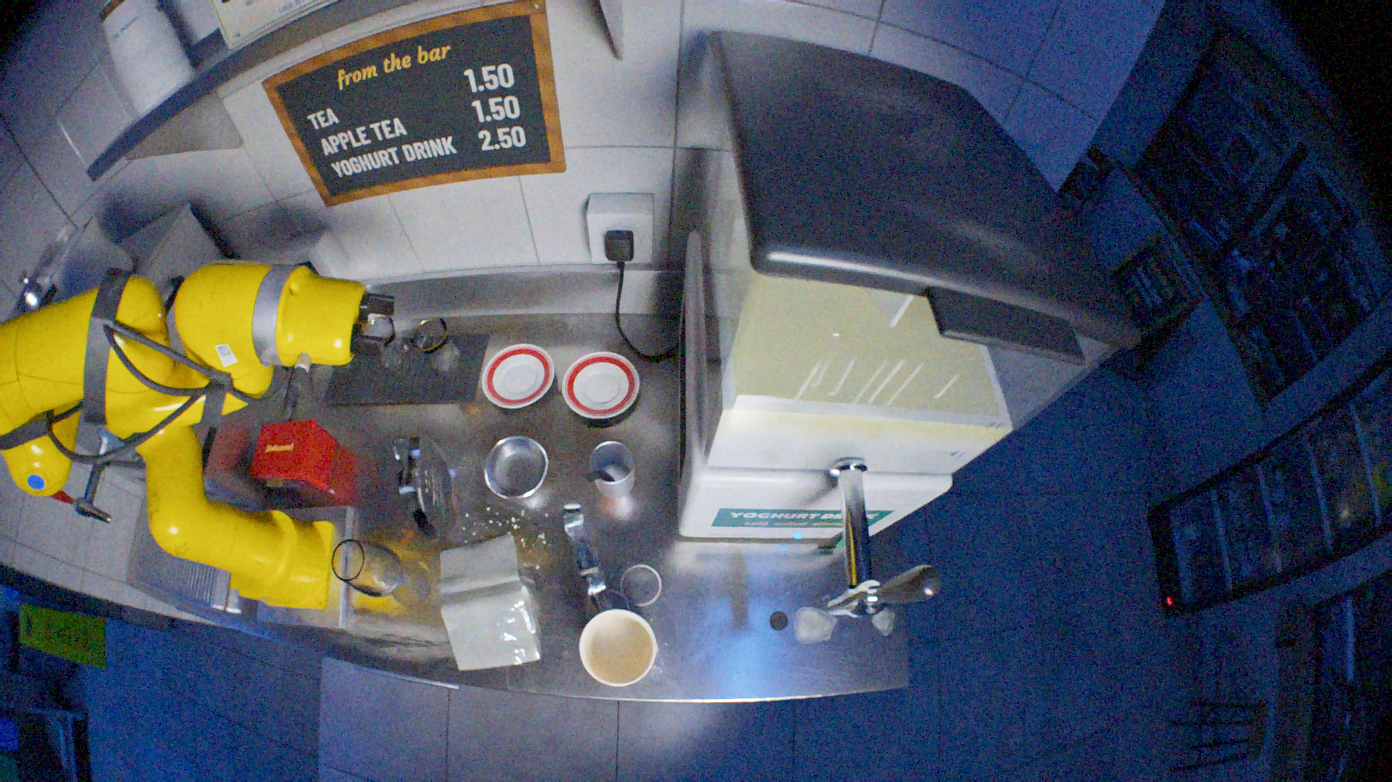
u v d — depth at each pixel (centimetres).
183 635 126.3
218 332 22.2
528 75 36.8
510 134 43.8
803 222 17.4
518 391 68.0
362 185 47.2
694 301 47.4
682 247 62.7
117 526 53.7
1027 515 155.8
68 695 94.8
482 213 56.0
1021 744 120.7
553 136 44.1
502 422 66.5
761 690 53.2
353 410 67.1
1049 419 174.2
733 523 51.7
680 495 54.8
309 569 51.2
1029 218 19.6
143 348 18.2
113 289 14.6
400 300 69.2
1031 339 16.4
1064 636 135.8
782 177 18.7
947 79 33.0
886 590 28.1
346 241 57.3
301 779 112.0
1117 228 190.4
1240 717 78.2
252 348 24.3
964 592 144.5
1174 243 142.3
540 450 62.2
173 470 32.1
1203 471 142.0
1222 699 96.9
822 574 58.8
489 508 61.5
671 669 54.2
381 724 124.1
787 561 59.5
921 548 151.0
